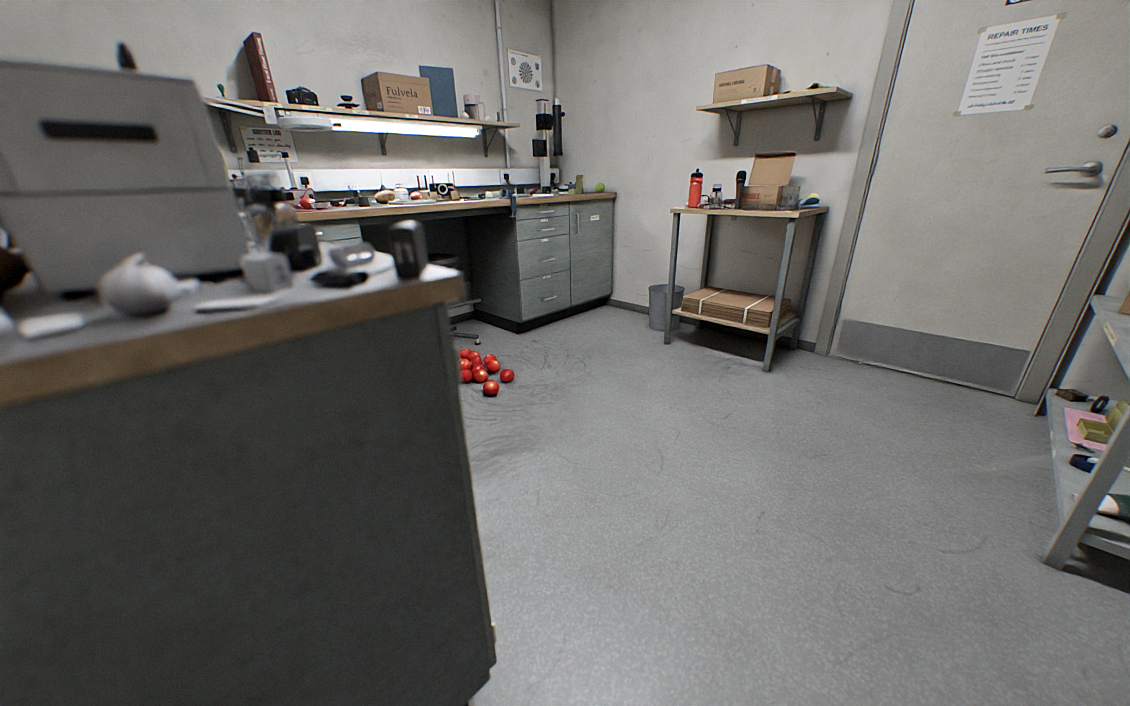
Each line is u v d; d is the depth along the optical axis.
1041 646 0.921
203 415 0.377
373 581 0.554
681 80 2.509
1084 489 1.022
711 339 2.677
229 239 0.510
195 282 0.451
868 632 0.957
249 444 0.409
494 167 2.986
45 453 0.315
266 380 0.405
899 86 1.865
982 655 0.907
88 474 0.334
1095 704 0.820
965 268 1.890
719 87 2.158
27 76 0.380
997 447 1.578
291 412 0.429
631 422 1.797
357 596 0.542
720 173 2.511
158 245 0.468
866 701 0.833
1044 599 1.021
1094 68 1.502
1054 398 1.645
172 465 0.371
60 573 0.338
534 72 3.011
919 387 2.025
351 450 0.485
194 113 0.461
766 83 2.031
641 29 2.585
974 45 1.680
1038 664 0.888
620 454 1.592
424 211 2.077
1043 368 1.804
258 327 0.386
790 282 2.419
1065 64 1.543
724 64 2.324
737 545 1.190
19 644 0.332
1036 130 1.635
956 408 1.841
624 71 2.743
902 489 1.383
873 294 2.159
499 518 1.305
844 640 0.942
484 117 2.833
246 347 0.384
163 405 0.356
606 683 0.873
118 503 0.352
